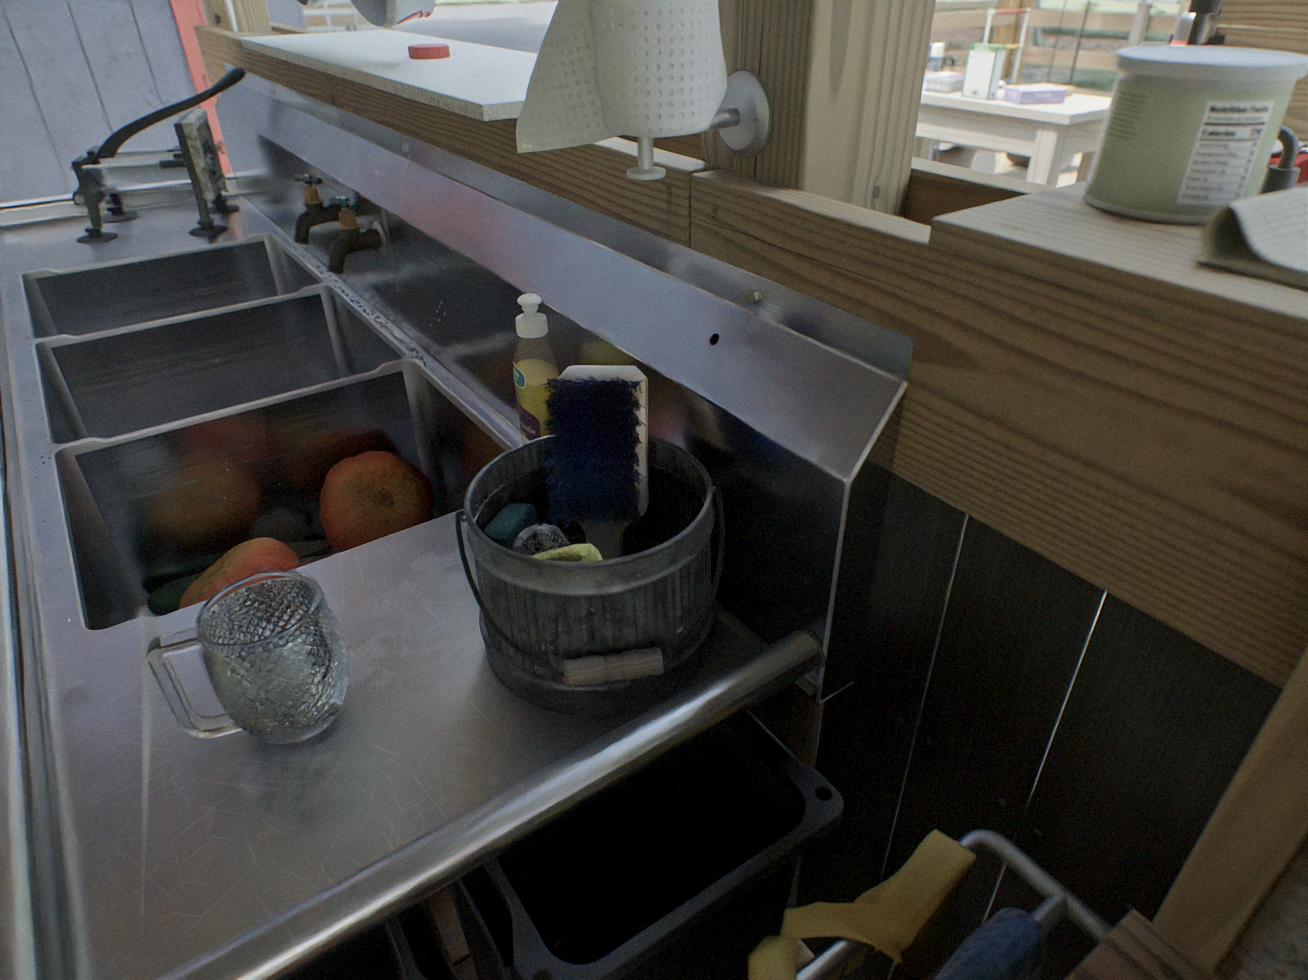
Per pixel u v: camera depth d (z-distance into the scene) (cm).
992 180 71.5
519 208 104.0
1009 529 58.2
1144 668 70.6
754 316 73.1
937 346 58.2
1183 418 46.0
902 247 58.0
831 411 65.3
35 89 309.9
